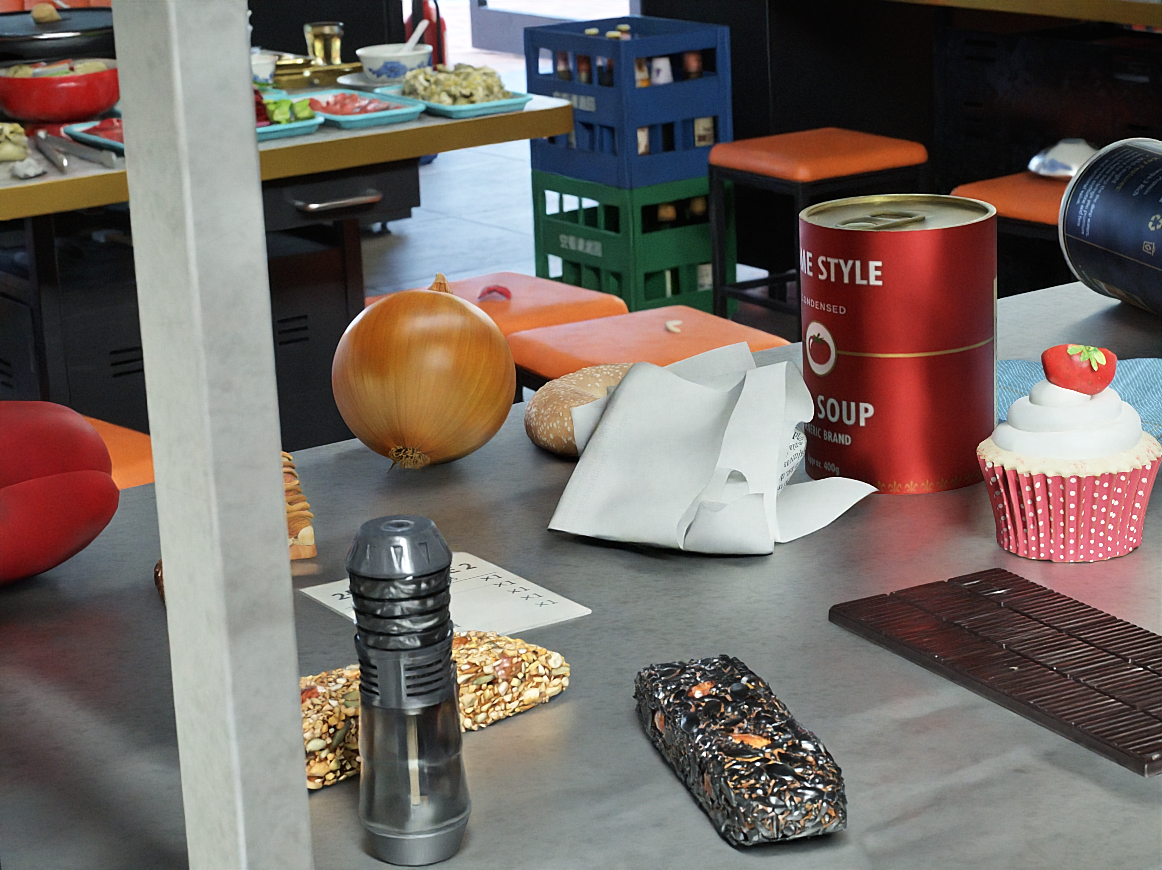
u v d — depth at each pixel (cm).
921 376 110.0
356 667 88.3
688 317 381.8
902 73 586.0
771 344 367.9
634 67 548.7
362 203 363.9
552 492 113.9
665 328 375.1
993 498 103.5
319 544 108.4
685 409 108.4
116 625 99.9
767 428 106.8
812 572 102.2
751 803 77.1
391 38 671.7
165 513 64.1
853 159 509.7
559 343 371.8
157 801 83.7
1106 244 136.9
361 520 111.3
